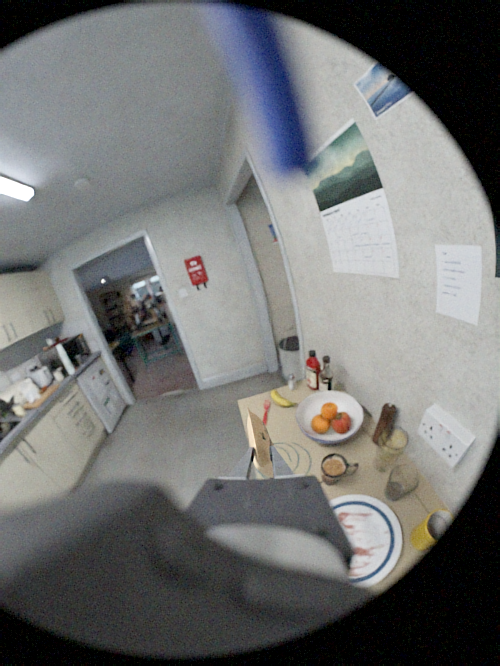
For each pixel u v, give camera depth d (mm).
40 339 2126
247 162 869
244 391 2084
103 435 1998
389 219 264
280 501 65
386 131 142
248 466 136
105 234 1956
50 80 248
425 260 208
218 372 2350
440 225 143
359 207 341
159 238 1934
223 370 2337
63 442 1374
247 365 2291
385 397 417
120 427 2169
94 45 178
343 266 514
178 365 3353
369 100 121
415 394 288
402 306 311
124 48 221
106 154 817
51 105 356
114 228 1930
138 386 3082
